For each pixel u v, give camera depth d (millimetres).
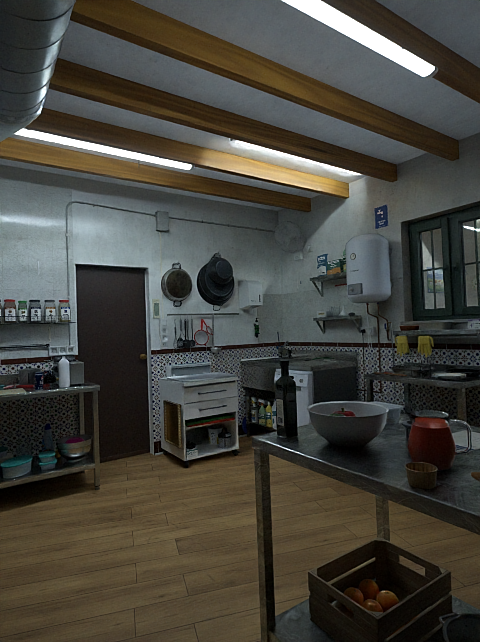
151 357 4180
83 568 2190
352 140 3234
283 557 2225
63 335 3722
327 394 3915
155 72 2296
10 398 2952
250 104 2660
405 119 2892
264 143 2907
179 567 2167
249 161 3533
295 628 1403
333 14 1670
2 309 3462
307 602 1533
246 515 2741
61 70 2155
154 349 4208
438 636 1344
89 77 2234
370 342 4035
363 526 2534
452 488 935
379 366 3920
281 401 1415
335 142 3261
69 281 3750
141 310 4245
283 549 2305
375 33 1806
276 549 2308
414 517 2627
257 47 2112
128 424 4119
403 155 3558
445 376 2840
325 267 4372
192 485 3308
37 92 1611
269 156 3499
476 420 3198
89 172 3355
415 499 916
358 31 1767
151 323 4201
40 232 3651
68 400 3721
